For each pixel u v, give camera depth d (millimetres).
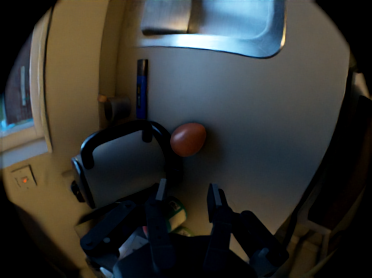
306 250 903
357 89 495
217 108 301
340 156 655
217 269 66
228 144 305
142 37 375
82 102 463
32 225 382
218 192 151
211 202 146
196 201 402
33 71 357
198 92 319
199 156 358
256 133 264
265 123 250
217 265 69
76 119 467
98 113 522
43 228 431
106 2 354
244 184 302
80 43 370
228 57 259
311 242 950
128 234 111
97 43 414
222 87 283
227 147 308
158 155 370
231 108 283
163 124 406
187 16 450
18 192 328
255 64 233
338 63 141
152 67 383
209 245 85
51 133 407
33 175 378
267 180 269
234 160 305
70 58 369
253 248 98
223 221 113
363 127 462
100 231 87
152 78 392
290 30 175
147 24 380
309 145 207
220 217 117
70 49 355
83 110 477
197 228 430
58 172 463
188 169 390
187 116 352
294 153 227
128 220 116
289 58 194
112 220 99
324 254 584
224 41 250
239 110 274
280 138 238
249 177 292
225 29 395
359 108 489
